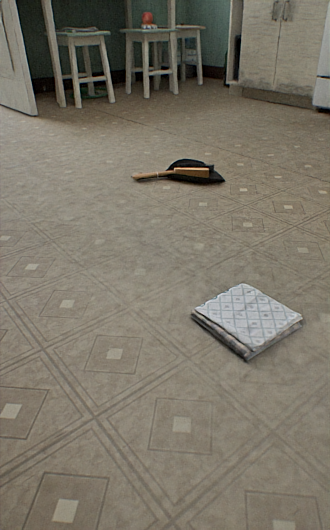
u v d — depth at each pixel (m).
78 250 1.072
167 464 0.564
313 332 0.790
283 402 0.651
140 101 2.853
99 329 0.805
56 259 1.034
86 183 1.492
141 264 1.009
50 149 1.866
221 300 0.859
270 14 2.493
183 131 2.124
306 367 0.713
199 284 0.933
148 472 0.555
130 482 0.543
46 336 0.790
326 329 0.797
